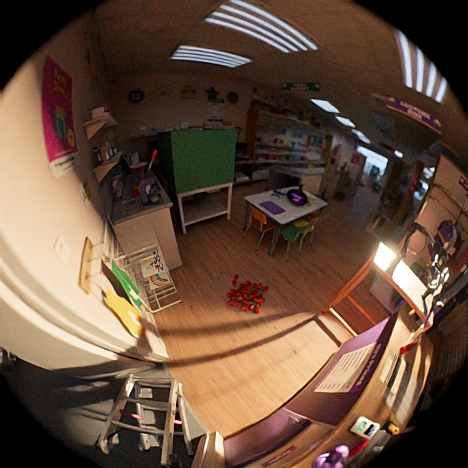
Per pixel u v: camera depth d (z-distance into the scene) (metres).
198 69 1.797
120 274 0.773
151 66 1.299
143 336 0.748
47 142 0.216
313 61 0.946
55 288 0.235
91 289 0.463
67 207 0.417
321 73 1.220
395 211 2.147
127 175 2.091
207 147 1.708
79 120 0.480
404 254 0.684
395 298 1.137
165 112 2.292
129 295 0.797
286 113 3.408
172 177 1.831
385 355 0.346
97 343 0.424
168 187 3.421
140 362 0.757
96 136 0.911
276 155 4.605
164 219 1.407
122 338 0.521
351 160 3.729
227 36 0.717
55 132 0.253
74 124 0.424
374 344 0.550
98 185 0.944
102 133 1.113
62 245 0.324
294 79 1.858
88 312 0.365
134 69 1.213
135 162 2.264
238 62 1.413
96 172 0.870
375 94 0.939
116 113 1.753
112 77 1.176
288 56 1.022
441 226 0.580
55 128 0.244
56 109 0.199
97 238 0.728
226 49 1.031
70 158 0.438
